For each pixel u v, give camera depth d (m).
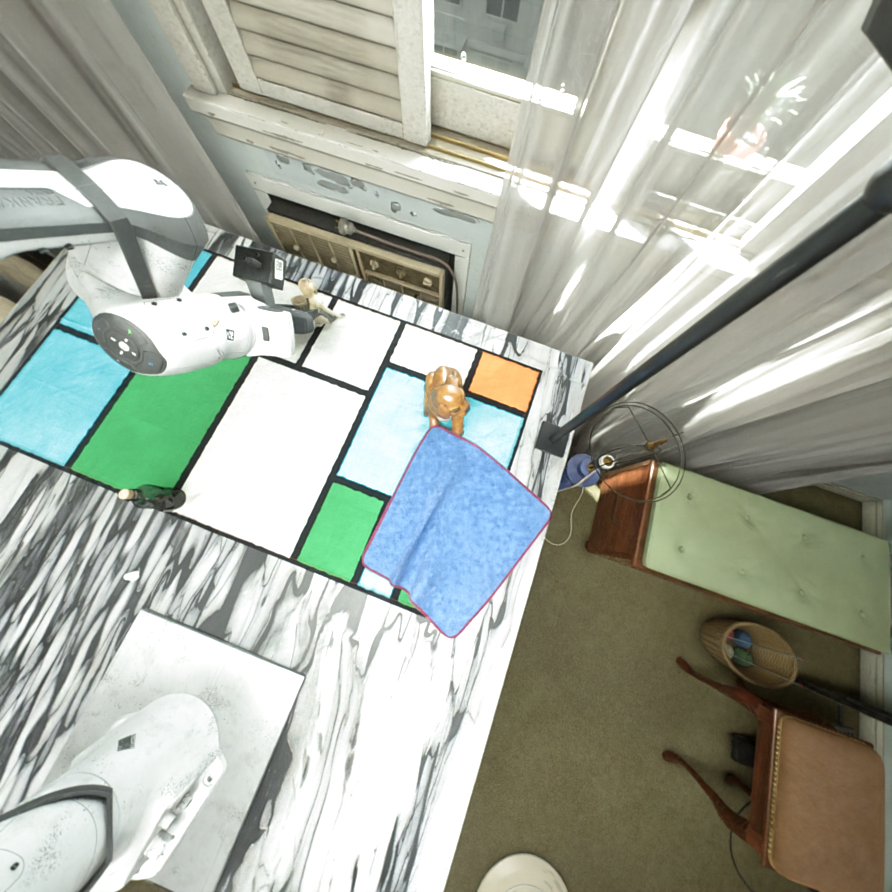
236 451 0.601
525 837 1.143
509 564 0.573
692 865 1.145
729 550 0.967
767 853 0.837
